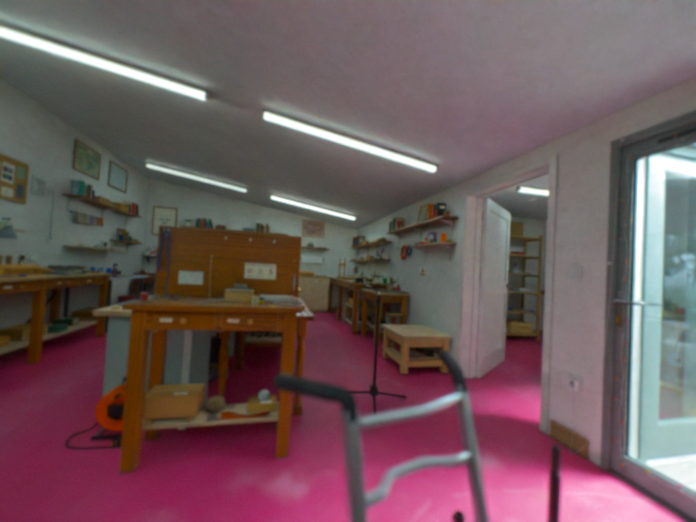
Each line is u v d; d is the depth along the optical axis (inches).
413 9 57.09
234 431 77.48
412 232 179.99
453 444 77.09
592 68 61.92
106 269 191.95
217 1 64.45
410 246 163.34
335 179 165.84
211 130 133.73
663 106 63.45
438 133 98.24
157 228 265.63
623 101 68.93
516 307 229.05
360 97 87.64
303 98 94.13
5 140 126.94
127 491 55.70
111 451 66.84
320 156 137.76
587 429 74.58
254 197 257.16
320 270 300.23
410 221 183.71
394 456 70.72
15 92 130.21
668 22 50.11
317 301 285.80
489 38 59.91
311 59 76.15
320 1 59.43
